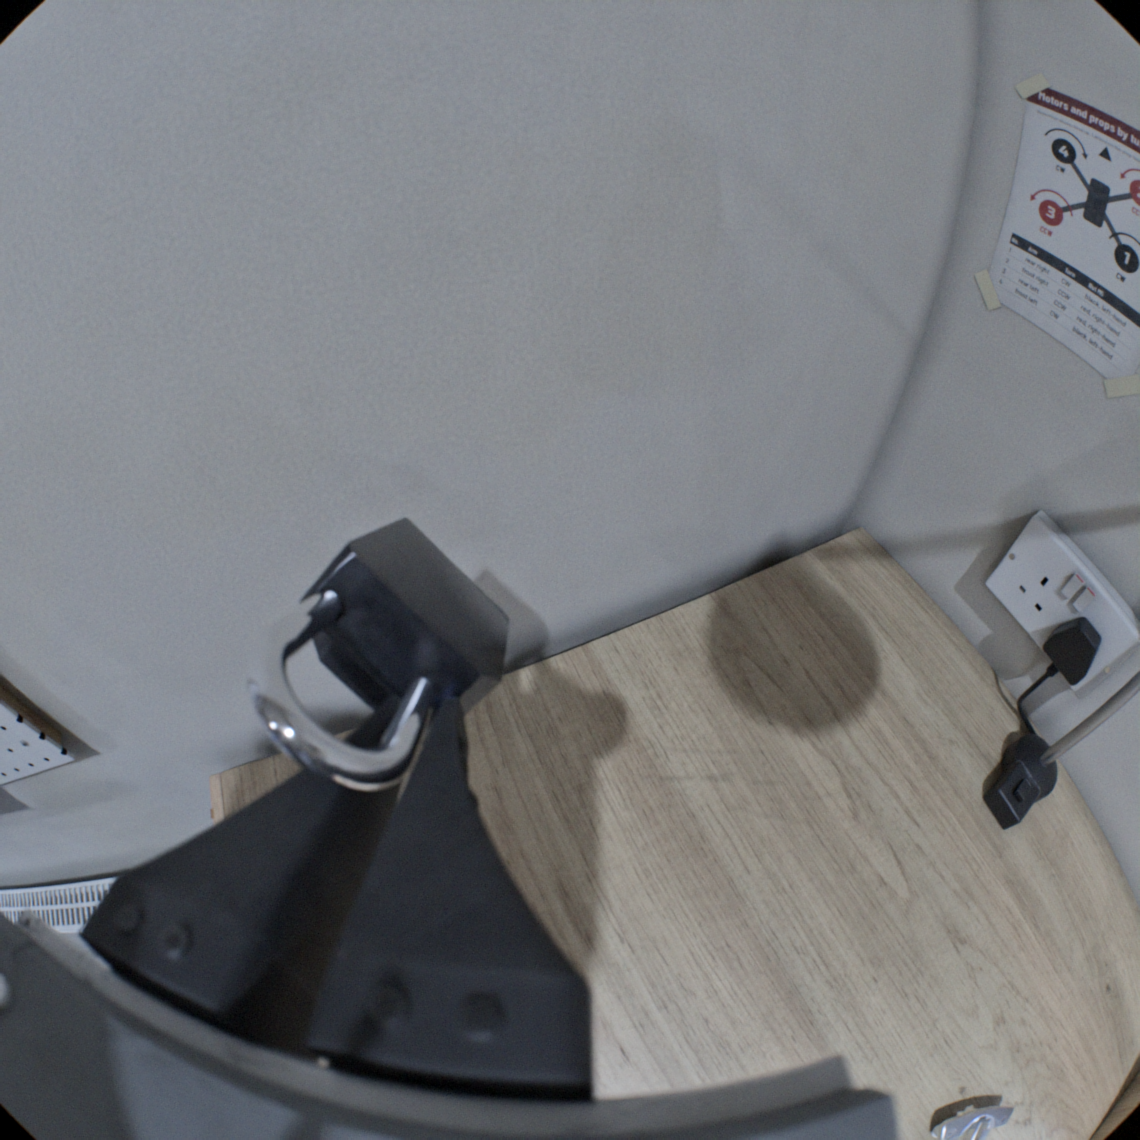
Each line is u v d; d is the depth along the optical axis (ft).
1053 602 0.899
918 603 1.402
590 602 1.328
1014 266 0.740
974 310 0.923
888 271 0.898
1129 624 0.668
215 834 0.173
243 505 0.698
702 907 0.874
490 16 0.334
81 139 0.199
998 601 1.155
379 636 0.336
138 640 0.745
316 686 1.085
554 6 0.341
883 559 1.535
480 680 0.351
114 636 0.706
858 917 0.811
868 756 1.077
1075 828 0.804
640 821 1.013
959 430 1.132
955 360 1.054
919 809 0.962
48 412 0.408
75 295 0.340
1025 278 0.728
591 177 0.566
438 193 0.509
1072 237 0.536
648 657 1.302
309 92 0.333
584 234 0.633
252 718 1.059
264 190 0.403
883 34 0.405
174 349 0.480
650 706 1.206
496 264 0.619
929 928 0.753
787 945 0.795
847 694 1.202
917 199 0.754
